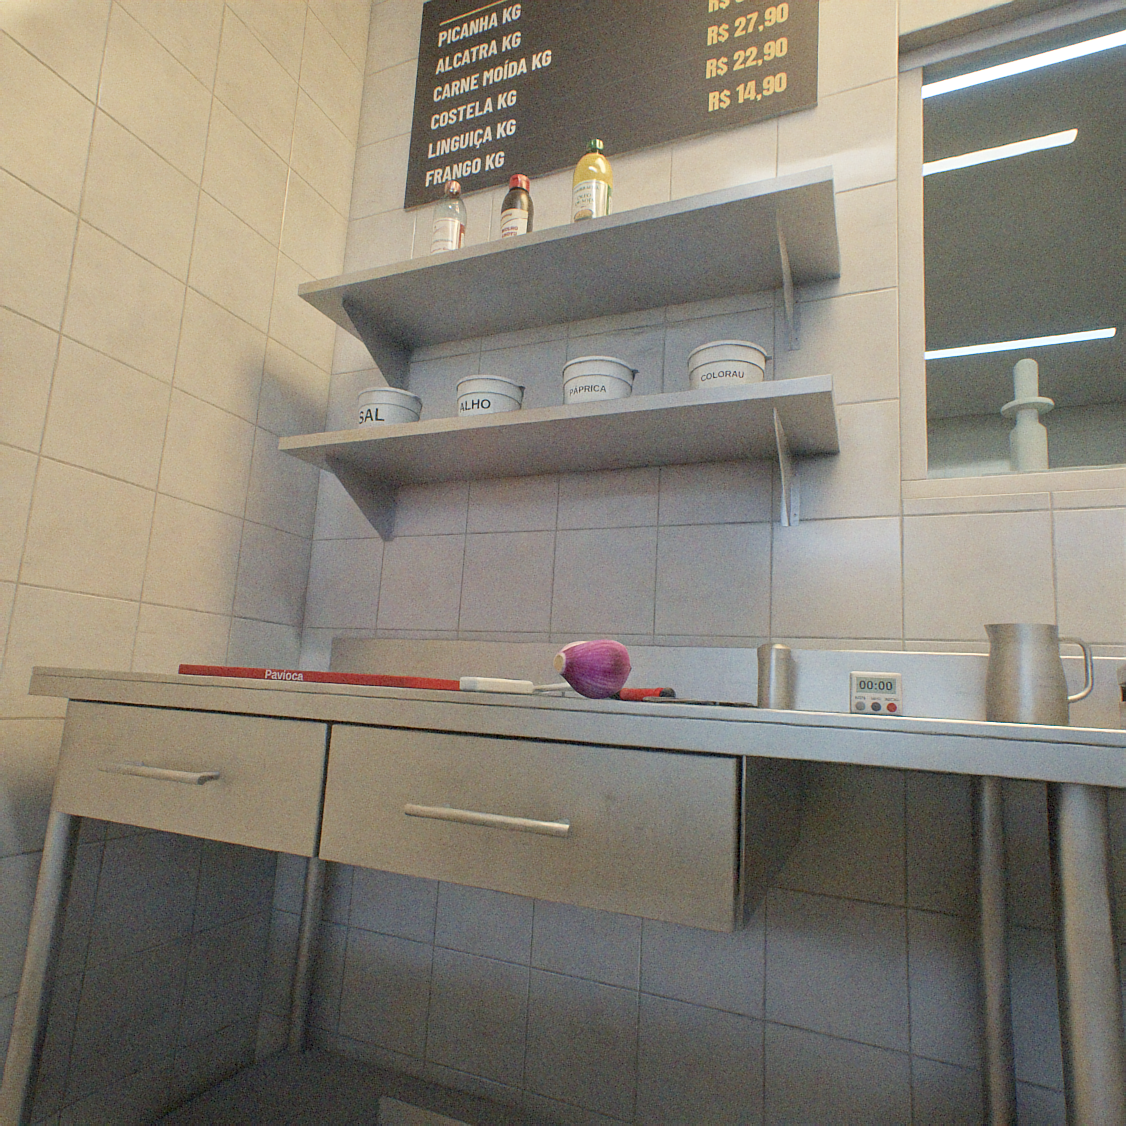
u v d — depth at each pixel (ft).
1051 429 15.870
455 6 5.690
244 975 4.818
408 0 5.958
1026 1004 3.306
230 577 4.736
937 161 9.102
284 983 4.897
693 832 2.065
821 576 3.953
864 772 3.714
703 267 4.155
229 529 4.732
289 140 5.244
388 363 5.158
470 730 2.370
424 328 5.049
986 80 7.762
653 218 3.761
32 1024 3.126
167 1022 4.300
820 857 3.731
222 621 4.676
